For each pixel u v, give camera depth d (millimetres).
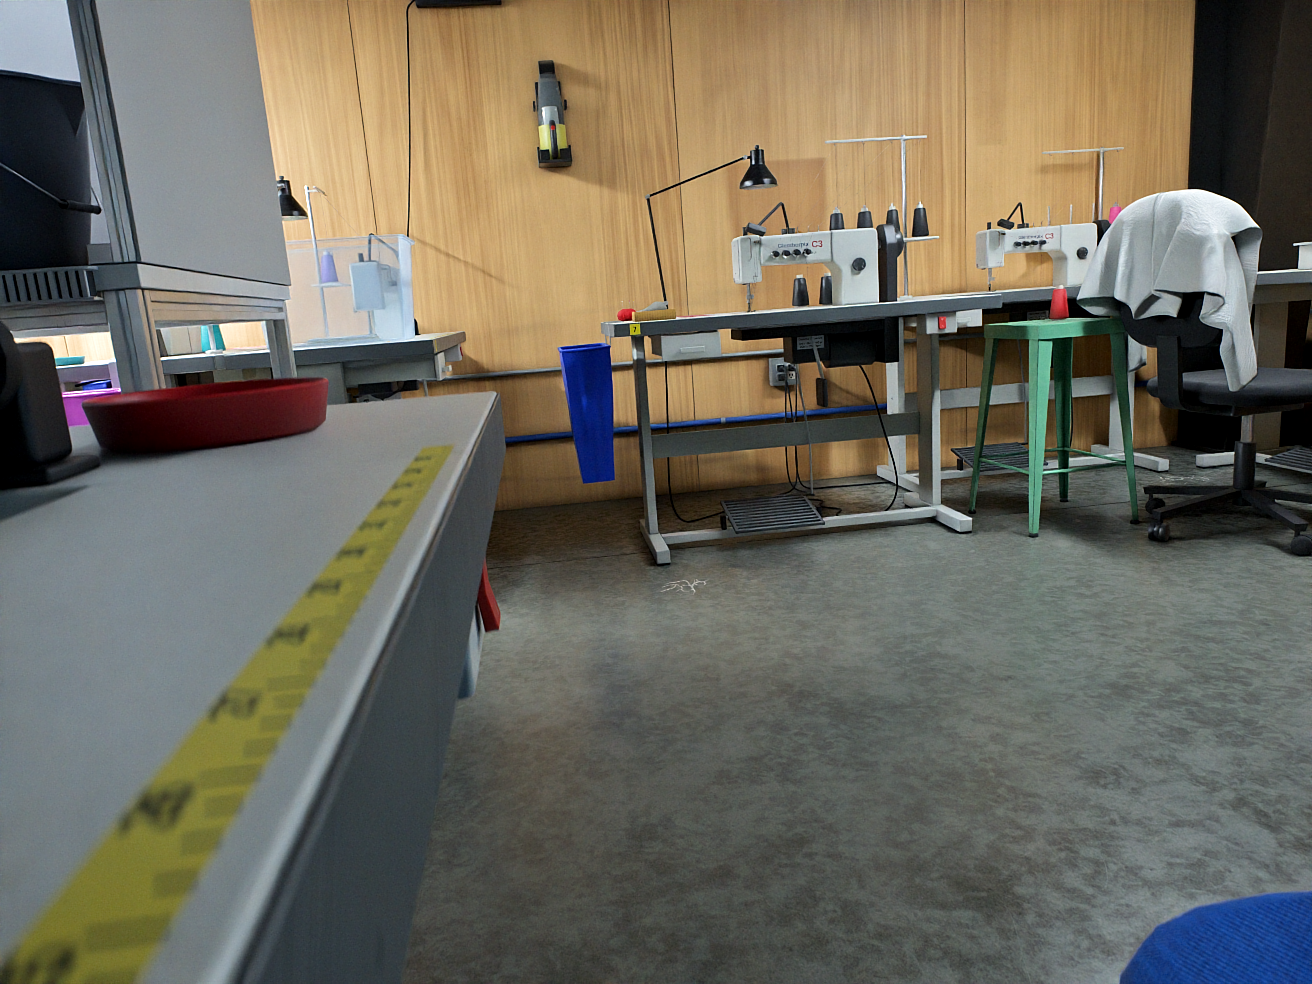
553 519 3643
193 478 311
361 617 149
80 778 101
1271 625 2060
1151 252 2601
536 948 1189
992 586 2460
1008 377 4056
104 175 1205
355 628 144
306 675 125
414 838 139
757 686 1939
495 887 1322
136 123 1264
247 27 1988
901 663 2002
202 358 2435
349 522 222
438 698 179
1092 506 3223
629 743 1728
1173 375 2654
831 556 2850
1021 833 1358
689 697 1909
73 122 1363
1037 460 2868
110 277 1228
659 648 2194
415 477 278
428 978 1149
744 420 3912
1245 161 3848
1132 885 1225
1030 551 2749
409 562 182
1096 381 3904
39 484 318
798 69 3696
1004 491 3549
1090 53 3834
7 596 178
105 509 265
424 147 3571
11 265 1326
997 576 2540
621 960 1155
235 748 104
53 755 107
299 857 84
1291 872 1227
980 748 1613
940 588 2475
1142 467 3795
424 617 171
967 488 3648
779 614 2366
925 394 3168
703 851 1372
